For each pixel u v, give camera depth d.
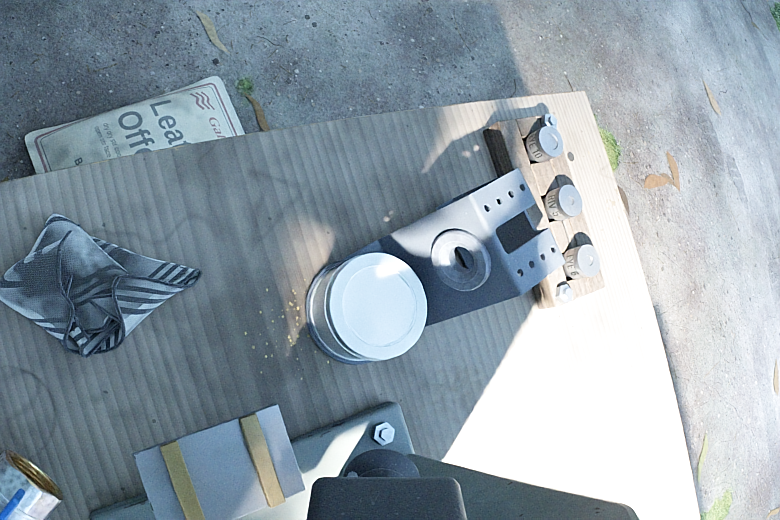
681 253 1.834
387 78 1.421
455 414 0.414
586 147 0.515
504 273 0.353
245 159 0.373
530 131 0.456
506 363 0.440
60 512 0.294
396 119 0.429
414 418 0.399
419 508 0.112
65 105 1.079
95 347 0.310
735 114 2.160
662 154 1.869
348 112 1.358
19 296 0.289
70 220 0.313
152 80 1.165
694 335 1.808
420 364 0.407
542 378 0.453
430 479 0.122
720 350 1.867
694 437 1.747
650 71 1.921
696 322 1.822
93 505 0.303
